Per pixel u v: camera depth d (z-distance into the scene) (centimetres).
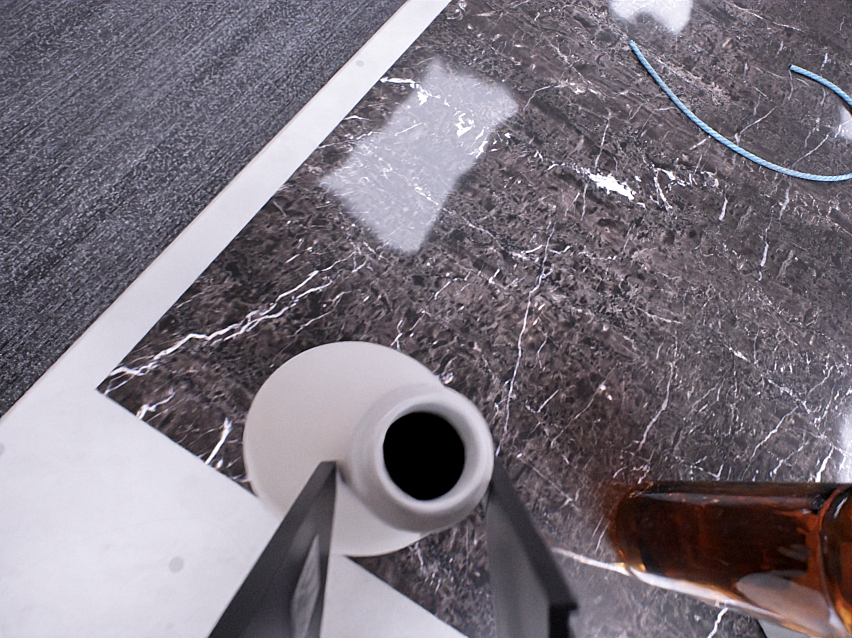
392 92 38.1
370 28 135.3
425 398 11.0
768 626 28.8
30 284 99.6
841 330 37.6
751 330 36.3
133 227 106.8
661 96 42.5
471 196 36.2
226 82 122.4
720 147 41.7
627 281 36.0
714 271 37.5
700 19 46.6
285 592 8.5
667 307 35.8
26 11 119.8
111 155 111.3
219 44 125.7
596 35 43.7
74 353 28.5
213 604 25.7
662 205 38.7
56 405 27.5
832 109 45.4
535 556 8.3
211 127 117.7
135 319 29.7
